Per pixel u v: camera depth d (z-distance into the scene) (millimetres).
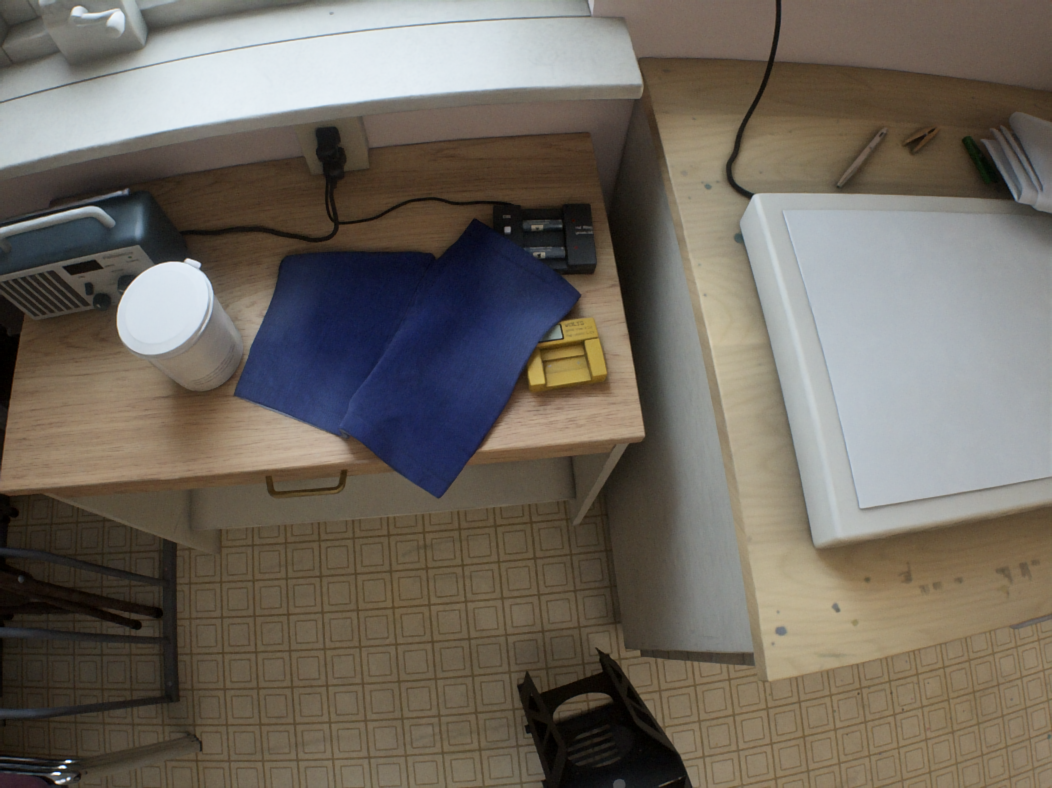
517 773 1293
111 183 861
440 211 857
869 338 592
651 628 1041
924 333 597
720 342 656
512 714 1331
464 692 1342
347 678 1341
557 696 1229
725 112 753
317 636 1366
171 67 679
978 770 1295
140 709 1294
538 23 706
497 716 1329
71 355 780
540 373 762
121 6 628
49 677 1299
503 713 1331
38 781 730
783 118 756
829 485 551
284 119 665
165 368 691
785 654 564
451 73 676
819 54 783
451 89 668
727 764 1306
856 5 701
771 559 590
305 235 841
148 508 1104
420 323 776
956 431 566
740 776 1298
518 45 693
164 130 648
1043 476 555
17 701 1275
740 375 646
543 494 1318
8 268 672
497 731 1319
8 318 1143
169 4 675
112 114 656
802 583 584
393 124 856
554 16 712
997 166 687
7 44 659
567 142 900
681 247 711
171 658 1310
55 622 1340
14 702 1273
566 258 821
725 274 681
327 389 772
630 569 1180
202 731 1288
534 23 706
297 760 1282
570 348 784
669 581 910
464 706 1333
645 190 847
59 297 743
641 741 1013
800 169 731
